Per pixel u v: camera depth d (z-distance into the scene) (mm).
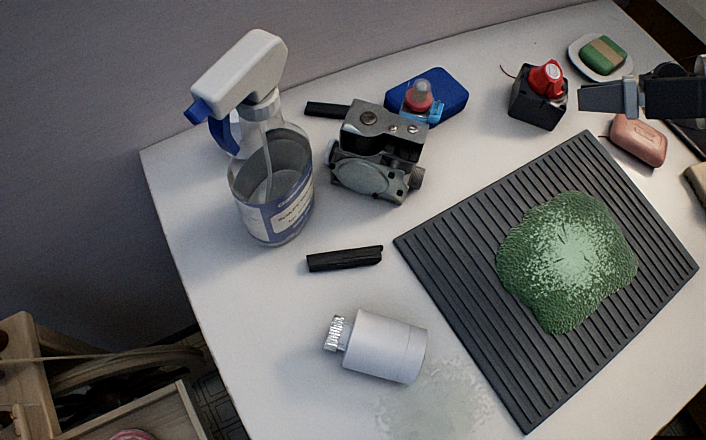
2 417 385
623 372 429
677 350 443
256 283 447
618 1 781
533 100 529
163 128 505
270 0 429
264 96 294
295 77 555
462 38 633
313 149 523
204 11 398
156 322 985
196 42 426
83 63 368
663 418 408
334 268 453
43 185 461
